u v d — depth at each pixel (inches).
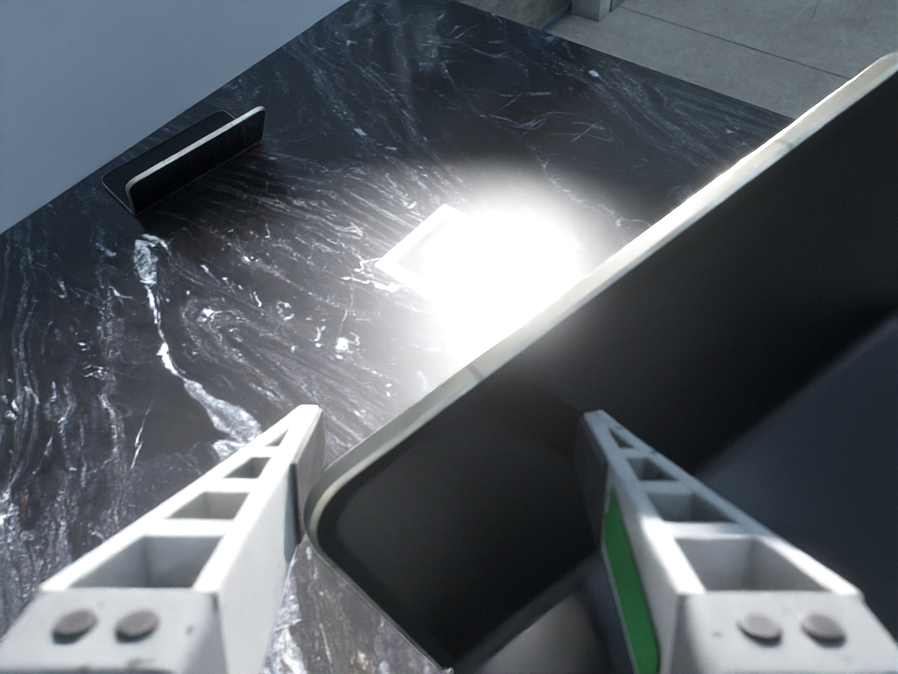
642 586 3.96
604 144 28.70
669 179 27.21
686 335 5.89
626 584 4.25
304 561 19.60
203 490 4.37
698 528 3.93
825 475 7.02
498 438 5.36
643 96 30.30
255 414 22.54
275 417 22.41
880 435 7.11
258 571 4.05
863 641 3.04
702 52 92.01
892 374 7.29
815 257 6.26
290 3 34.14
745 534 3.87
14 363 24.57
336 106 31.68
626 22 97.45
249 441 21.98
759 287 6.07
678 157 27.89
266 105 32.15
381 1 36.61
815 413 7.21
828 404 7.24
